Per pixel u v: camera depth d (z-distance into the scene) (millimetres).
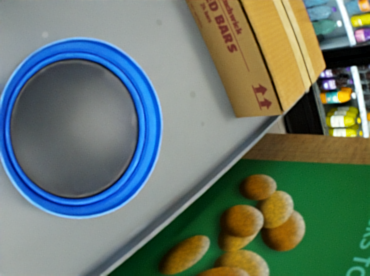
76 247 273
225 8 335
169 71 355
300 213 350
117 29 306
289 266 277
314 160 451
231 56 376
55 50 245
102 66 293
